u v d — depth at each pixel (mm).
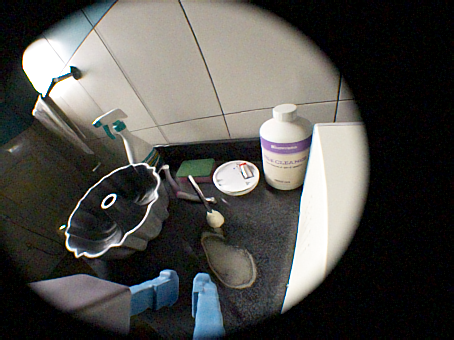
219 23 186
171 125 408
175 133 426
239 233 243
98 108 495
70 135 590
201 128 370
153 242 300
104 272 286
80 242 296
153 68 295
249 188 267
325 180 94
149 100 371
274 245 204
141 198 419
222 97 283
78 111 572
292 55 177
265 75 217
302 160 207
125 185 446
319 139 123
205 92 290
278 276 171
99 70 358
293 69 190
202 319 73
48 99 481
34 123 1013
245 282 184
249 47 196
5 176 920
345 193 81
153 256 275
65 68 403
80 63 363
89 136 712
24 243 1090
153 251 284
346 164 94
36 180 1095
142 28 235
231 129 331
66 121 550
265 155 241
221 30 193
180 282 219
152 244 297
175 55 255
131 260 286
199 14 186
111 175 421
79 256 227
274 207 249
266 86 229
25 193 1031
